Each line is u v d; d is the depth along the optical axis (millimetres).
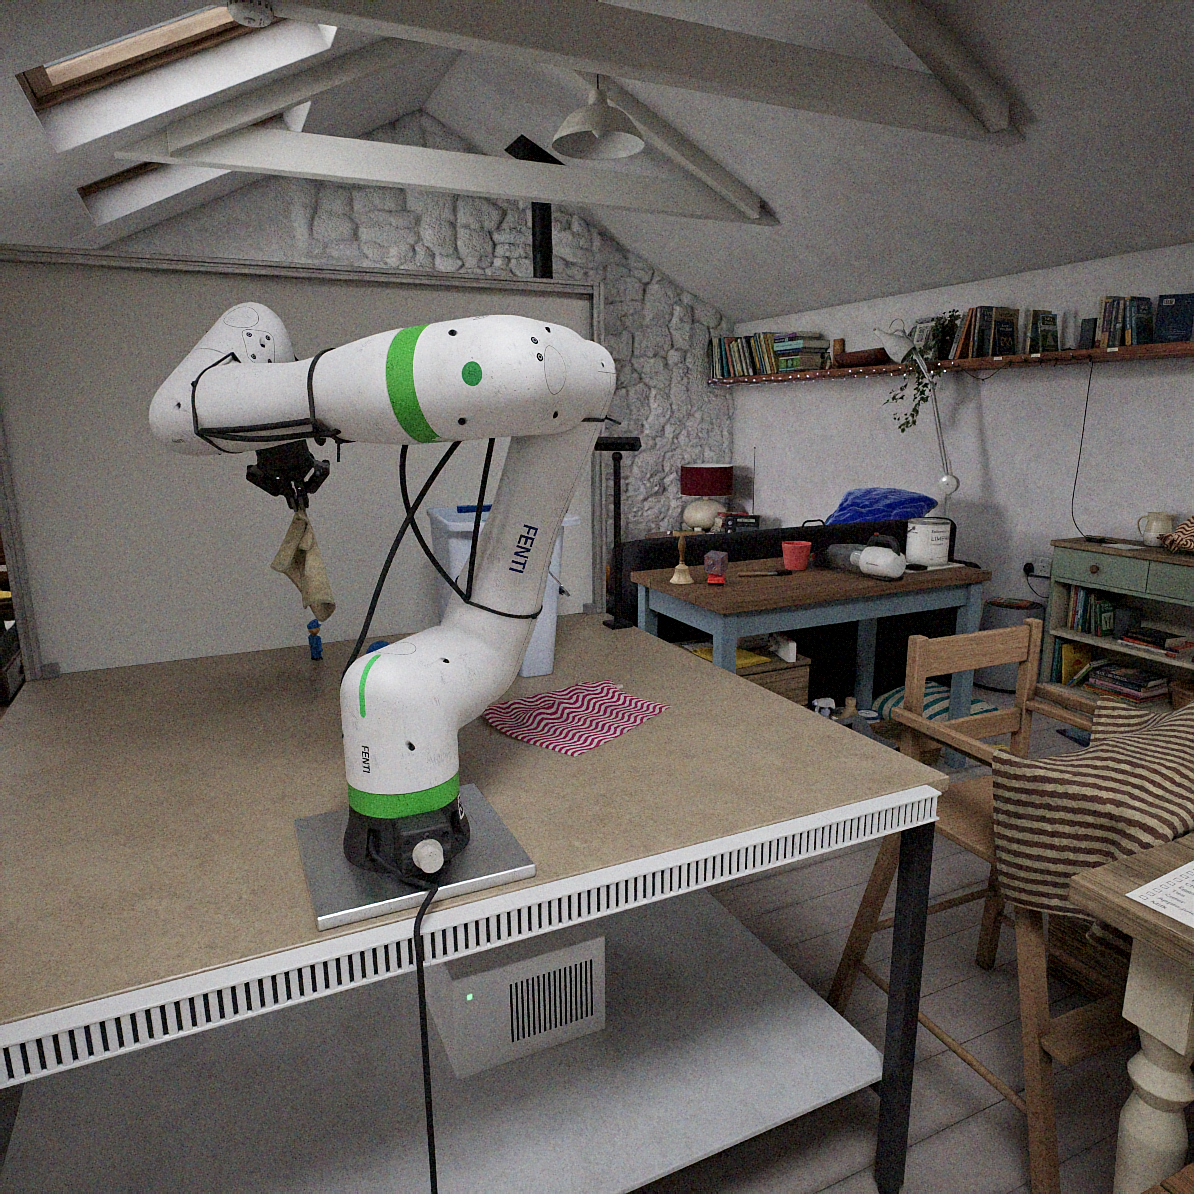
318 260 5043
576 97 4261
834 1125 1570
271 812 1159
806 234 4620
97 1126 1308
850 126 3597
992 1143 1528
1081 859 1263
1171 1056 1003
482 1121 1310
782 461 5961
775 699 1597
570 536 2256
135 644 1854
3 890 972
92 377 1722
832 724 1466
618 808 1161
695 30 2588
